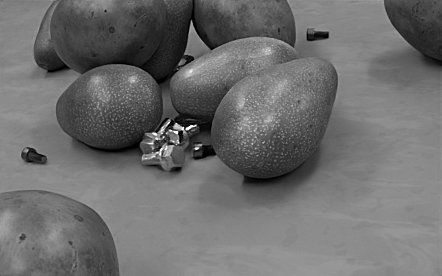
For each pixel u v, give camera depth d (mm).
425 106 405
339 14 580
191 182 380
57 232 242
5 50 682
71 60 448
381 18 552
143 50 436
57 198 264
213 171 386
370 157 366
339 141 388
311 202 340
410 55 475
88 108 405
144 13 422
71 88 422
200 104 402
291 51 406
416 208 318
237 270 304
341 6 598
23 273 231
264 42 404
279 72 351
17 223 243
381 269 286
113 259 257
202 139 424
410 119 395
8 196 261
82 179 409
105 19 419
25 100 546
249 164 340
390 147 372
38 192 268
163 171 398
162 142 409
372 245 301
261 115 334
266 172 345
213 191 367
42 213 248
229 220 340
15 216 246
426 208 317
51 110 516
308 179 359
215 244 324
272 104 336
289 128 336
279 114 335
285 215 334
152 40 435
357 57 491
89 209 270
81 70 456
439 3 411
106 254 252
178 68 539
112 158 425
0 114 530
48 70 601
